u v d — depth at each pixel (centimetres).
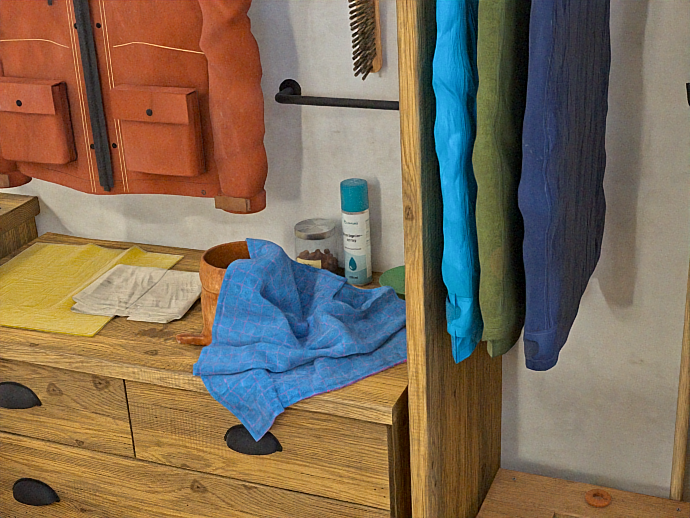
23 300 197.9
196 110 181.4
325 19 187.5
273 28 192.0
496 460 204.8
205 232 215.2
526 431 204.8
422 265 147.7
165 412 176.1
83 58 186.4
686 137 171.8
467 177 139.2
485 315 143.9
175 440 177.7
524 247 137.6
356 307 181.4
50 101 188.1
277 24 191.4
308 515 173.0
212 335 174.2
